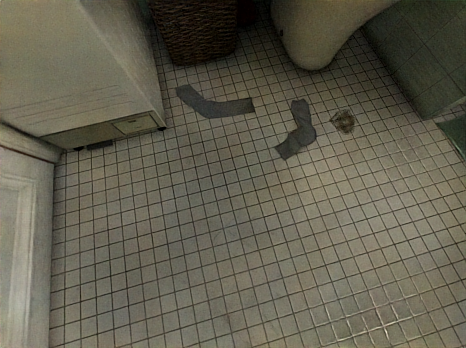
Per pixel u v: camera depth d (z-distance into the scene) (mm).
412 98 787
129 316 579
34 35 355
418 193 678
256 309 579
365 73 847
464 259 610
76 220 672
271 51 898
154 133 774
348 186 691
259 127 773
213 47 828
